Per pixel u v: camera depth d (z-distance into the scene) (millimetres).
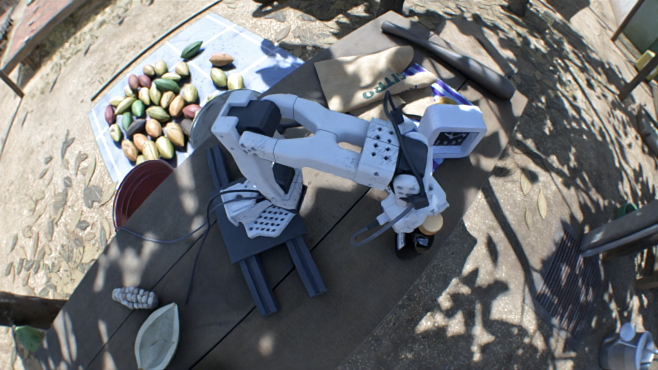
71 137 1320
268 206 417
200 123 921
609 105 1509
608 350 745
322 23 1634
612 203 1152
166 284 433
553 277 1002
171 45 1605
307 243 471
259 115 230
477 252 1071
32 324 469
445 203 291
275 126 245
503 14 1863
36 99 1557
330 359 396
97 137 1302
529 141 1301
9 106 1596
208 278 442
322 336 411
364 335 412
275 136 298
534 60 1604
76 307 390
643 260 981
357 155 225
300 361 393
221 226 444
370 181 229
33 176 1200
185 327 404
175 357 379
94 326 380
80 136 1318
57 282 931
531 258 1050
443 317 971
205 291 433
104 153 1253
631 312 858
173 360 376
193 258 455
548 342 880
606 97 1556
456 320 963
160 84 1300
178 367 372
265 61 1480
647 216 601
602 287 954
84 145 1287
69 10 1762
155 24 1769
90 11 2230
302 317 424
